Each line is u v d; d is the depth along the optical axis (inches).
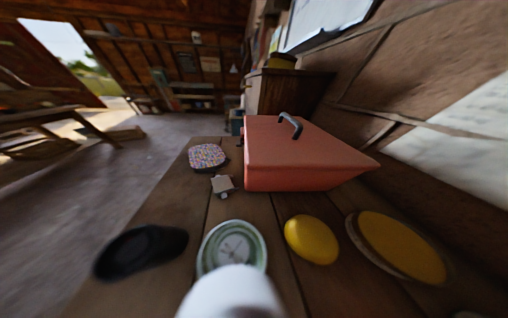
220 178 9.70
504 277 5.55
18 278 23.31
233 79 124.53
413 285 5.50
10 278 23.26
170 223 7.37
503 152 5.31
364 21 10.50
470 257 6.35
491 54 5.57
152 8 81.43
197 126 104.78
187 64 110.28
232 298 2.21
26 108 38.21
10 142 67.53
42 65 102.95
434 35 7.10
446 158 6.77
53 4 75.94
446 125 6.71
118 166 53.61
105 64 103.10
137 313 4.51
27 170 39.32
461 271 6.01
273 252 6.33
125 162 56.33
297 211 8.47
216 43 100.46
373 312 4.78
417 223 8.22
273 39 32.39
